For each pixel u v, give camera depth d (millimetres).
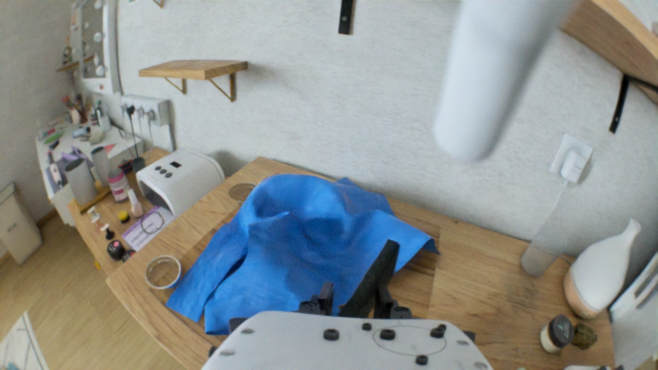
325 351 68
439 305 298
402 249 328
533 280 322
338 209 371
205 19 480
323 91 469
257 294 259
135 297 243
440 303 300
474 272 347
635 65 108
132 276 268
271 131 566
